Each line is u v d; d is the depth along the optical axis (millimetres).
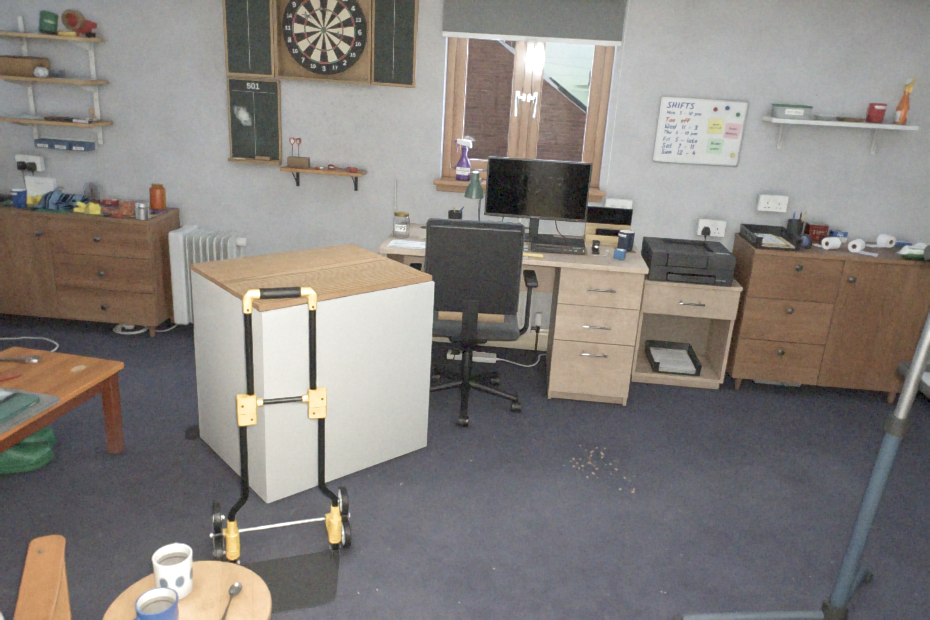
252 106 4172
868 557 2723
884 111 3779
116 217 4068
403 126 4141
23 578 1581
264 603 1677
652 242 4004
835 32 3802
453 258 3232
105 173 4384
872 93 3875
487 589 2430
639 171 4101
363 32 3959
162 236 4221
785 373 3970
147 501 2788
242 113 4188
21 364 2947
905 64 3820
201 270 2931
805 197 4065
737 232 4156
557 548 2655
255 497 2849
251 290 2173
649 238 4095
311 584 2403
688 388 4062
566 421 3600
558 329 3688
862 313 3833
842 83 3873
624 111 4010
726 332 3977
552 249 3707
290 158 4154
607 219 4026
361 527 2706
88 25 4083
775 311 3870
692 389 4052
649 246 3918
